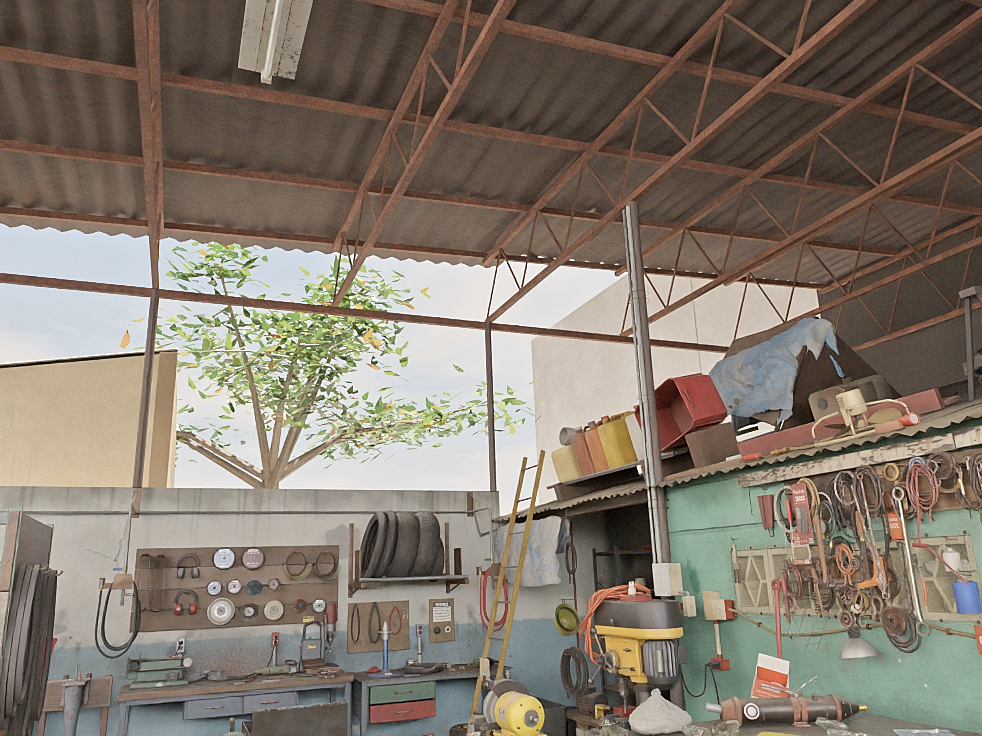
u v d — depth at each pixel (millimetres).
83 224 6442
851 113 5736
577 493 6271
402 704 5728
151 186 4711
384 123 5347
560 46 4743
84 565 5661
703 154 6165
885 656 3157
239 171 5760
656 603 3810
